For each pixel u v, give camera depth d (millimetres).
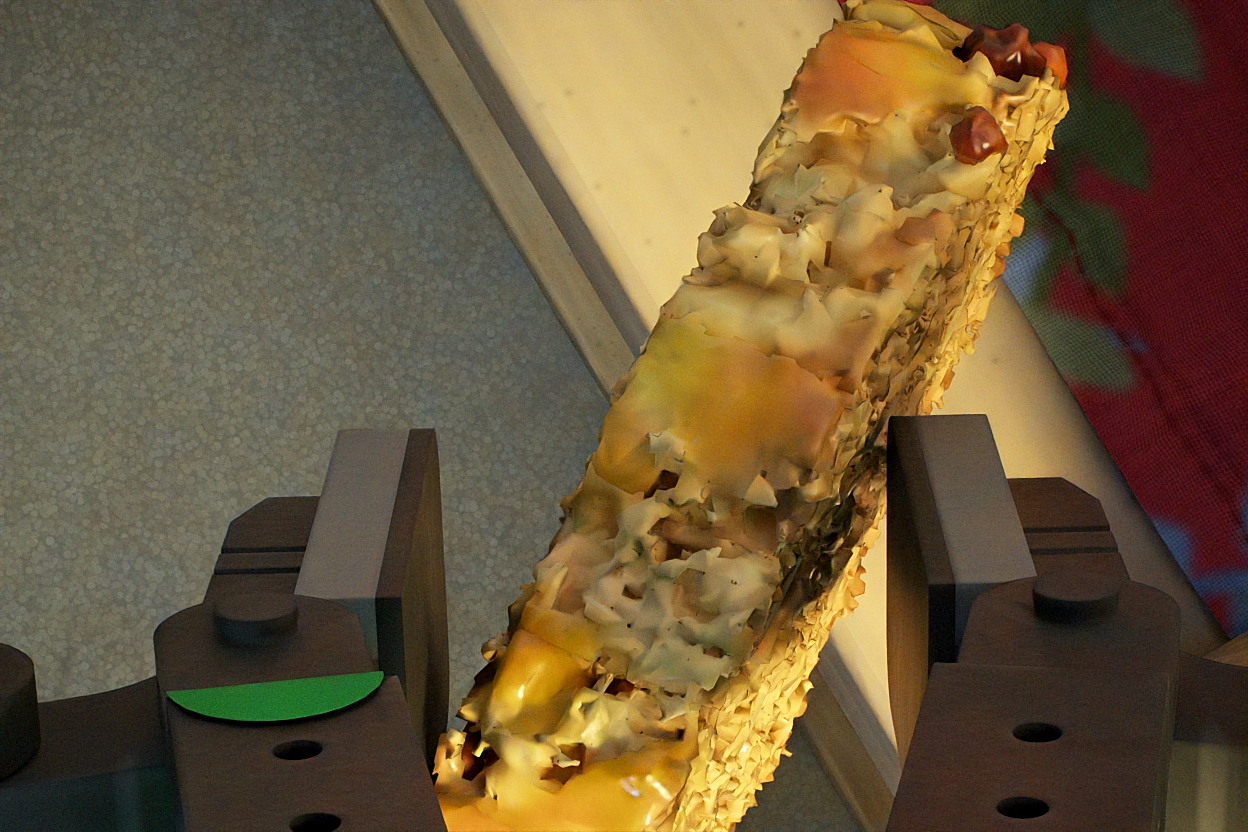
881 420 233
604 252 356
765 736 246
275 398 1214
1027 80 233
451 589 1212
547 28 354
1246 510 352
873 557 352
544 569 218
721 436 217
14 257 1214
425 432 232
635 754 214
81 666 1207
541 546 1214
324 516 216
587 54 354
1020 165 242
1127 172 354
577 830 215
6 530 1209
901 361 231
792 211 228
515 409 1216
